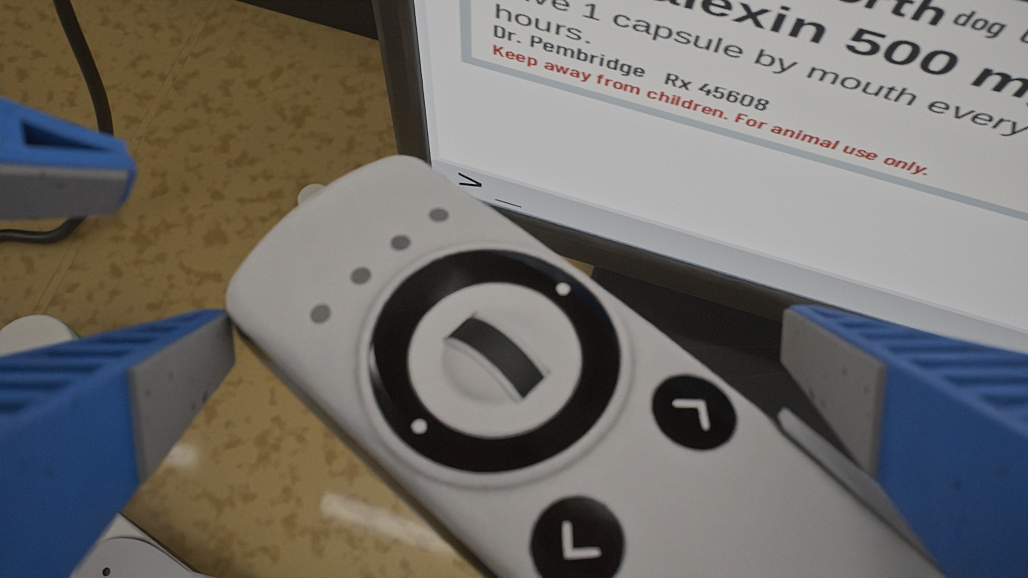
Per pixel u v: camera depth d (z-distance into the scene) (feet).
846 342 0.395
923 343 0.383
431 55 0.928
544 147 1.022
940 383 0.315
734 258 1.118
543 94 0.928
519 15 0.827
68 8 1.266
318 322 0.438
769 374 1.490
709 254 1.129
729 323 1.523
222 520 1.425
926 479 0.320
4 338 1.277
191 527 1.420
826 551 0.377
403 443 0.403
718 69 0.808
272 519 1.428
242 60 1.769
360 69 1.768
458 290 0.448
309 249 0.460
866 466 0.366
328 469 1.461
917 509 0.327
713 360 1.497
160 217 1.630
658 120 0.906
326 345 0.432
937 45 0.702
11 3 1.808
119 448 0.347
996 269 0.958
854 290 1.096
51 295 1.566
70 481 0.309
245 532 1.419
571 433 0.399
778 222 1.010
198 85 1.743
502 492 0.390
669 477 0.389
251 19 1.808
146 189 1.652
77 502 0.313
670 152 0.951
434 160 1.133
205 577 1.322
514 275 0.449
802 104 0.815
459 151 1.092
